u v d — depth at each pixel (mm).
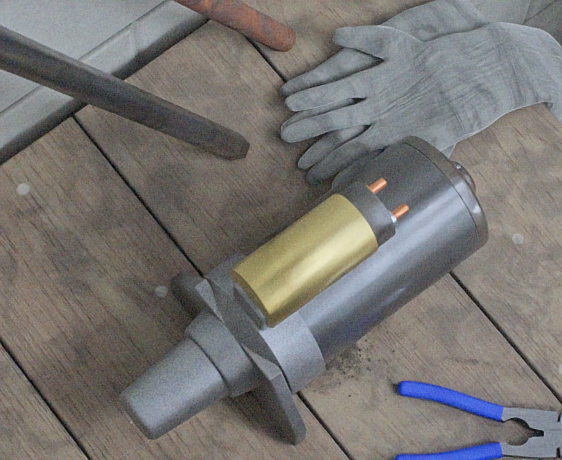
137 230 1492
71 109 1574
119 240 1489
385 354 1457
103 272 1479
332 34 1560
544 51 1587
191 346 1365
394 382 1448
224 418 1436
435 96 1506
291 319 1342
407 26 1540
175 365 1358
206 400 1364
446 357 1456
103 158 1516
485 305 1473
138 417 1348
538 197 1507
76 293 1472
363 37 1518
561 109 1559
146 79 1542
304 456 1425
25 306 1467
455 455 1417
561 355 1458
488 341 1462
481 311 1472
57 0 1381
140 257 1484
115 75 1578
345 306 1361
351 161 1498
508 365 1454
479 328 1465
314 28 1562
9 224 1493
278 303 1289
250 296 1307
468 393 1446
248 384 1370
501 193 1508
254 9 1444
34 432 1430
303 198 1504
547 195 1508
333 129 1504
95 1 1428
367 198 1314
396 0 1572
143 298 1471
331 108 1519
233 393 1373
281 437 1431
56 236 1490
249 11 1424
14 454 1423
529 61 1544
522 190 1509
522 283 1480
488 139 1526
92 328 1461
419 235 1377
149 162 1515
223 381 1363
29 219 1495
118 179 1509
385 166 1403
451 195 1385
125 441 1428
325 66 1531
